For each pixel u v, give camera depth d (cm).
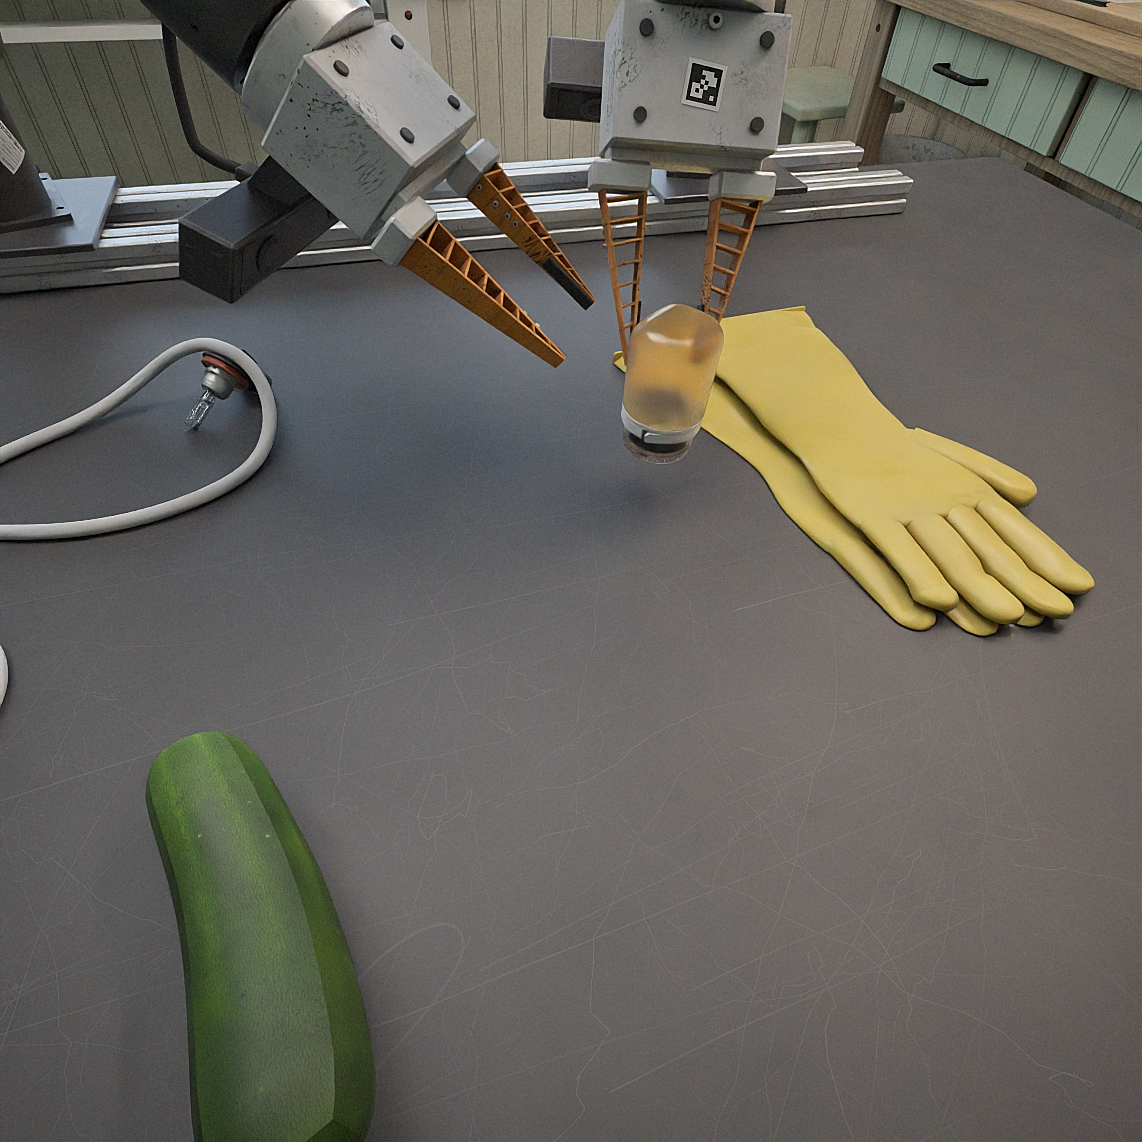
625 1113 21.9
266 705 31.1
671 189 63.5
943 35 136.4
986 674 33.4
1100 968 25.1
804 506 40.5
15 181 52.8
